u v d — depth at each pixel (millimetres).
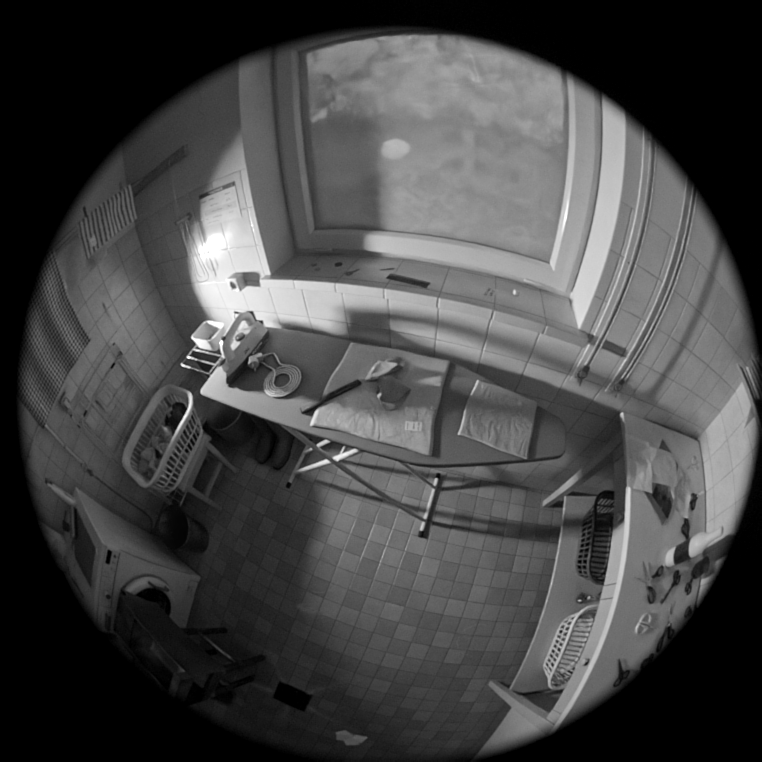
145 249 877
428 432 727
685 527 435
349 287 801
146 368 1201
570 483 1147
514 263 741
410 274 820
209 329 1019
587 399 850
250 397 815
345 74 326
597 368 737
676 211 214
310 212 808
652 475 607
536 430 717
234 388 840
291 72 285
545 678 591
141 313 1056
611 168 299
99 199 359
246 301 1024
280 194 742
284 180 714
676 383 586
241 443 1701
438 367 856
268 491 1538
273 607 1113
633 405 766
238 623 1011
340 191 762
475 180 590
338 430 741
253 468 1626
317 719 604
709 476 483
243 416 1608
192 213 691
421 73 302
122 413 1050
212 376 878
